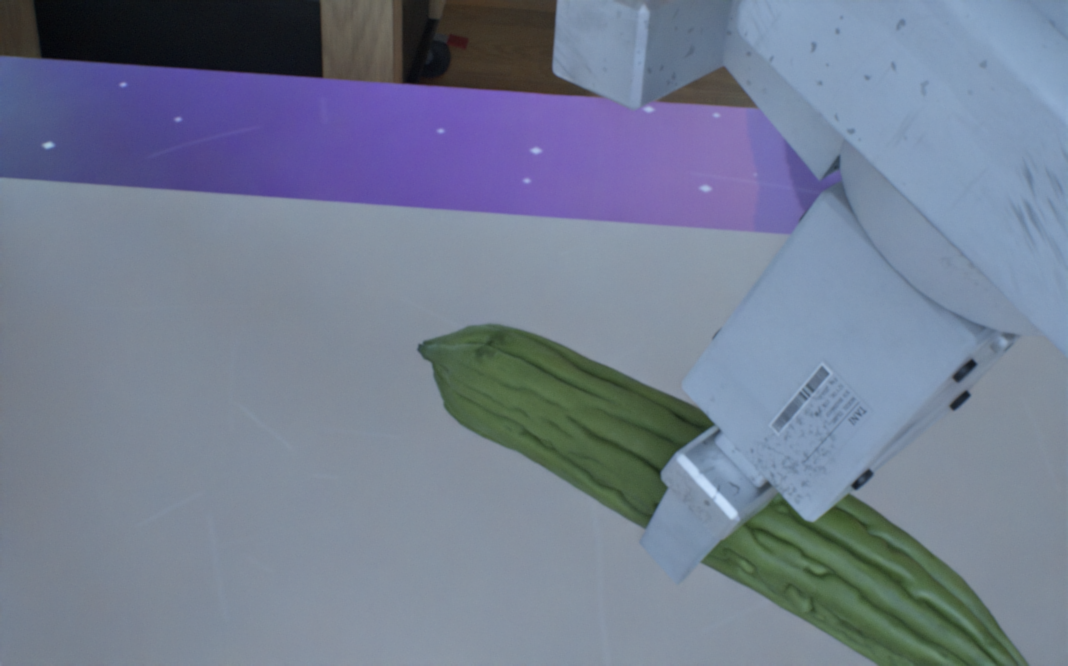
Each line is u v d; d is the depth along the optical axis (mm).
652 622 724
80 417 815
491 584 738
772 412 409
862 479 409
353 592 731
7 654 696
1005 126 297
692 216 977
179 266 916
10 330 866
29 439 801
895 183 317
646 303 905
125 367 846
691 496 425
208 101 1059
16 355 850
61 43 2487
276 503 773
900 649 450
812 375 396
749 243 954
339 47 2424
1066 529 779
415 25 2741
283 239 940
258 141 1024
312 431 813
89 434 805
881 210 363
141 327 872
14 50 2480
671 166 1019
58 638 704
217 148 1016
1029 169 297
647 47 374
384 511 771
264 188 983
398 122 1048
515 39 3106
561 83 2983
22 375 838
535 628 719
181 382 838
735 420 419
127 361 850
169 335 868
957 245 313
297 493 779
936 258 357
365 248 936
